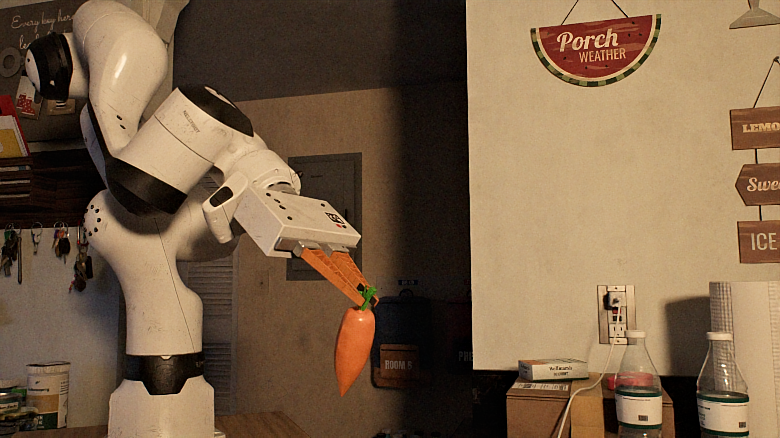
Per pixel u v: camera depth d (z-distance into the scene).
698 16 1.253
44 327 1.620
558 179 1.297
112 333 1.561
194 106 0.745
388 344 2.627
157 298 0.903
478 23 1.378
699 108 1.236
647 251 1.236
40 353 1.616
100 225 0.858
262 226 0.712
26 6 1.725
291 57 2.540
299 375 2.918
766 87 1.206
